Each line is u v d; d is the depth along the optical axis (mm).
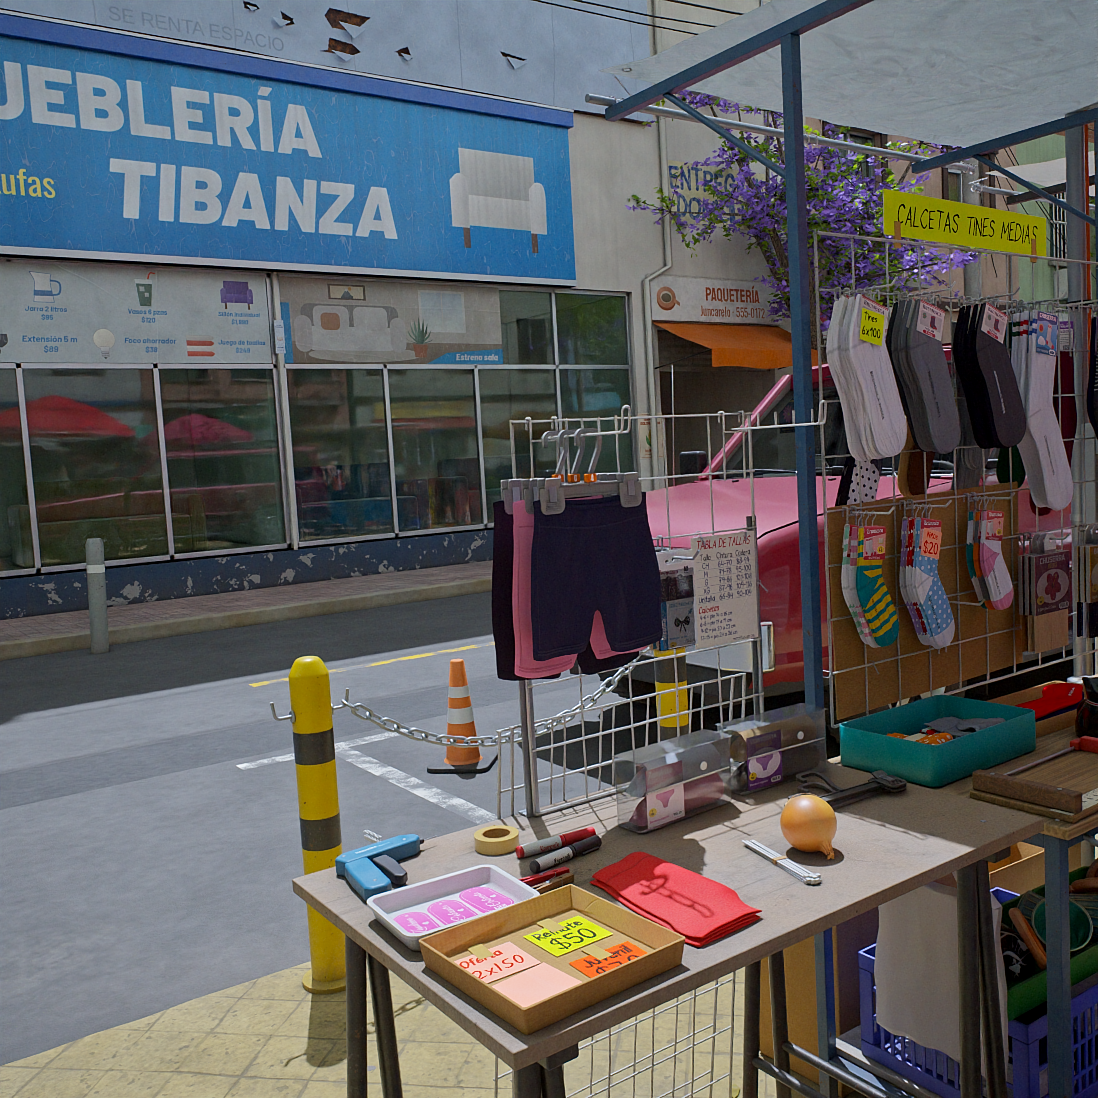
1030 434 2197
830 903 1258
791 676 3810
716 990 2010
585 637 1508
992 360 2077
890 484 4375
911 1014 1766
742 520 3969
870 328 1851
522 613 1491
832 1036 1998
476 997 1074
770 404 5852
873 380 1867
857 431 1924
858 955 1962
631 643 1560
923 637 2063
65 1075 2347
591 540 1512
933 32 1991
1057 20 1967
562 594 1477
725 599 1824
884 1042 1932
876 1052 1948
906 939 1763
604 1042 2355
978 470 2279
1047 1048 1722
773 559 3727
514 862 1442
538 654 1451
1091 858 2749
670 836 1505
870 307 1852
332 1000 2610
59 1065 2389
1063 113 2601
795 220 1868
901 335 1940
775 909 1250
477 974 1125
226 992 2681
